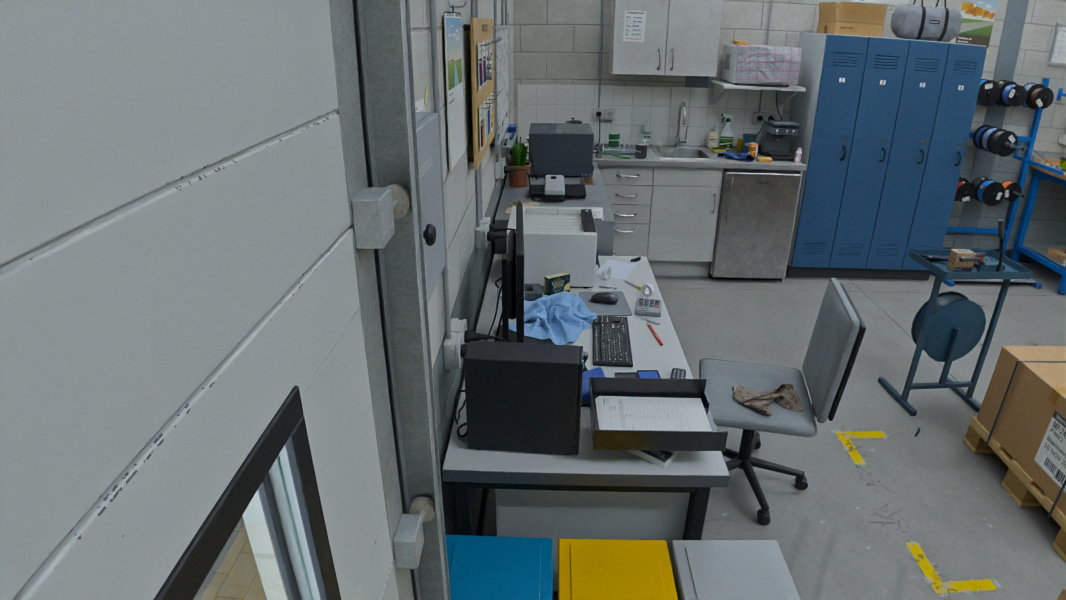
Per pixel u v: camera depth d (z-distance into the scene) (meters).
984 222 4.940
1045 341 3.731
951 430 2.902
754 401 2.320
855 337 2.047
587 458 1.640
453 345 1.702
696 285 4.569
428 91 1.430
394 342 0.904
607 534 1.776
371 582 0.804
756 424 2.251
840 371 2.107
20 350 0.247
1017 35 4.315
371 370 0.799
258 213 0.477
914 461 2.699
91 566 0.287
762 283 4.607
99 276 0.298
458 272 1.985
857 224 4.478
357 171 0.724
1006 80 4.384
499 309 2.481
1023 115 4.562
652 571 1.493
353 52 0.692
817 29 4.281
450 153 1.712
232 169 0.433
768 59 4.123
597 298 2.515
